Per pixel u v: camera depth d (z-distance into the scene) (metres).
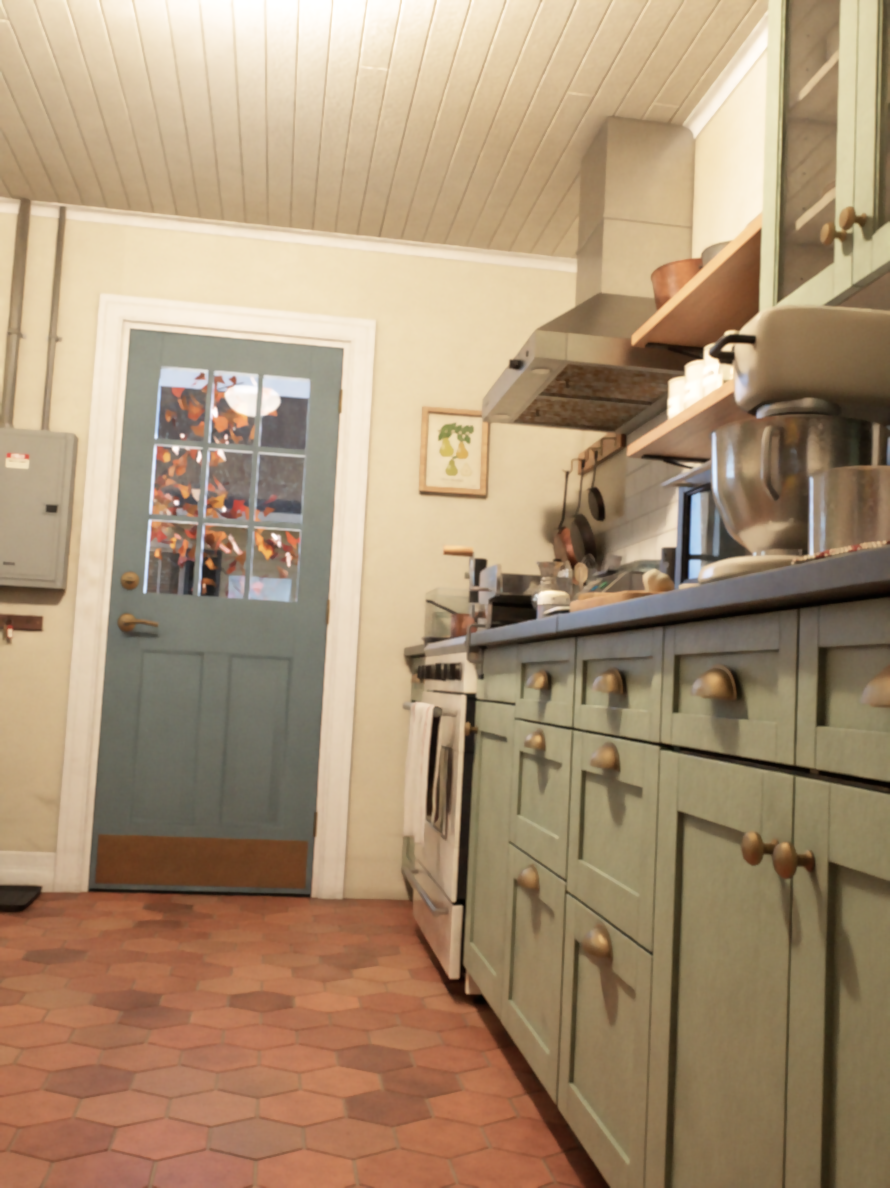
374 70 3.096
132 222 4.165
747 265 2.349
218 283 4.202
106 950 3.173
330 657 4.163
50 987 2.781
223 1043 2.436
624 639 1.670
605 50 2.942
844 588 0.961
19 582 3.935
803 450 1.287
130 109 3.382
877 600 0.973
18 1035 2.411
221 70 3.137
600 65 3.014
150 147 3.622
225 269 4.210
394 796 4.161
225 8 2.844
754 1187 1.135
